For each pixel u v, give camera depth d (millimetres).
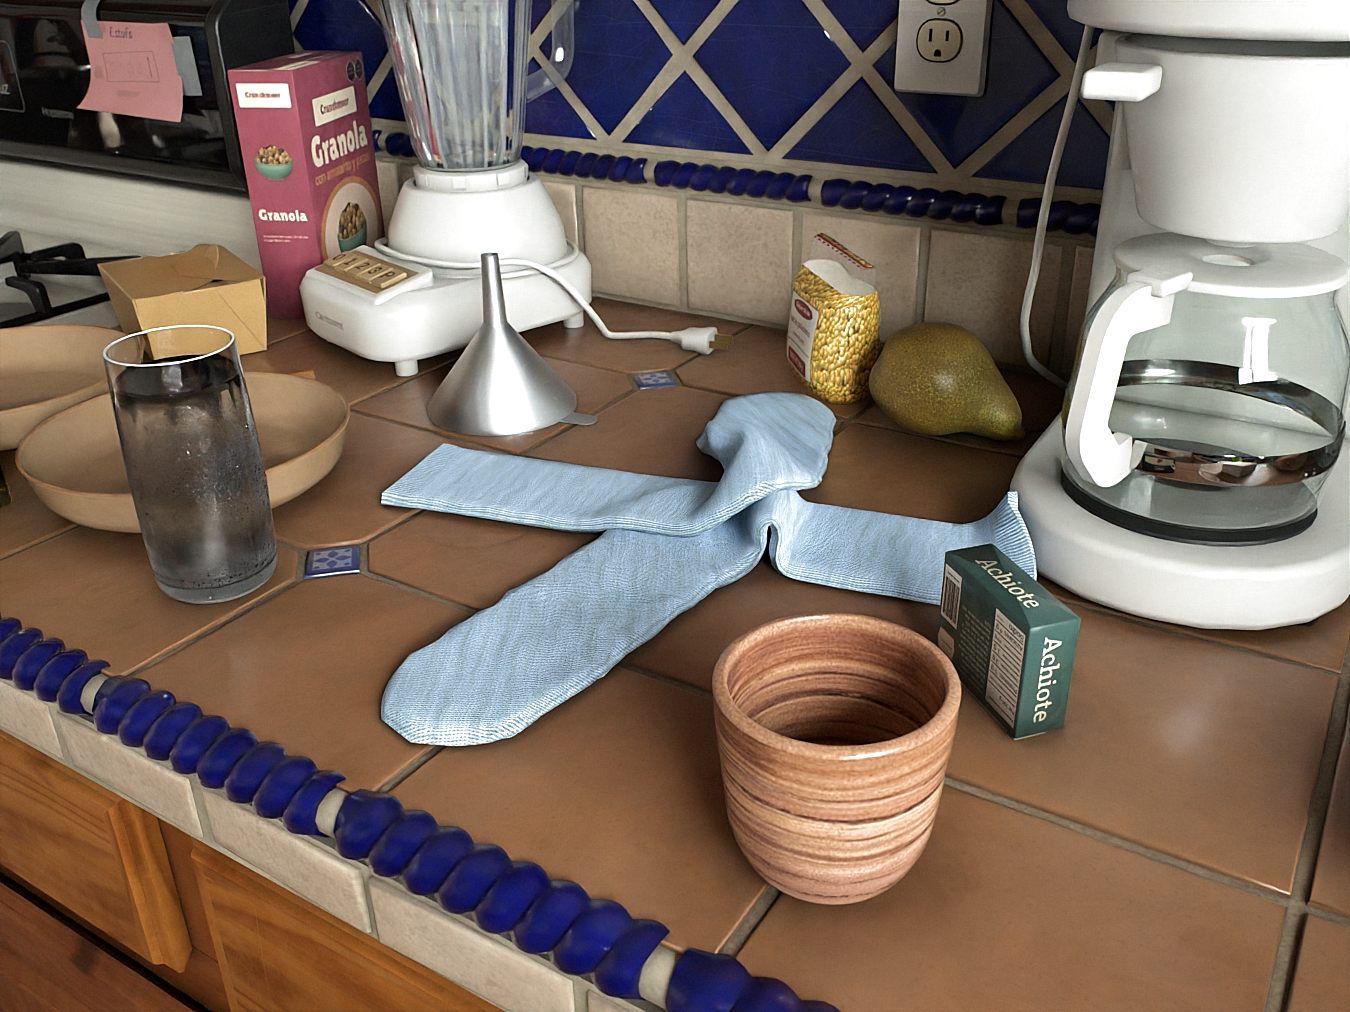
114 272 999
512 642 586
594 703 554
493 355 846
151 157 1243
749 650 448
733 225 1023
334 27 1179
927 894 444
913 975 411
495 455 787
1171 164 551
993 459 789
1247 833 470
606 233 1098
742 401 863
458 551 687
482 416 838
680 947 423
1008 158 877
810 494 747
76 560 684
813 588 644
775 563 650
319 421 825
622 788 500
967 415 794
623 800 493
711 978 407
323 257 1062
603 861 462
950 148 897
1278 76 500
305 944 605
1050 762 510
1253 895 442
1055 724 526
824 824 400
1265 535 602
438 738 524
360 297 930
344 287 948
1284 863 455
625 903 442
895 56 892
